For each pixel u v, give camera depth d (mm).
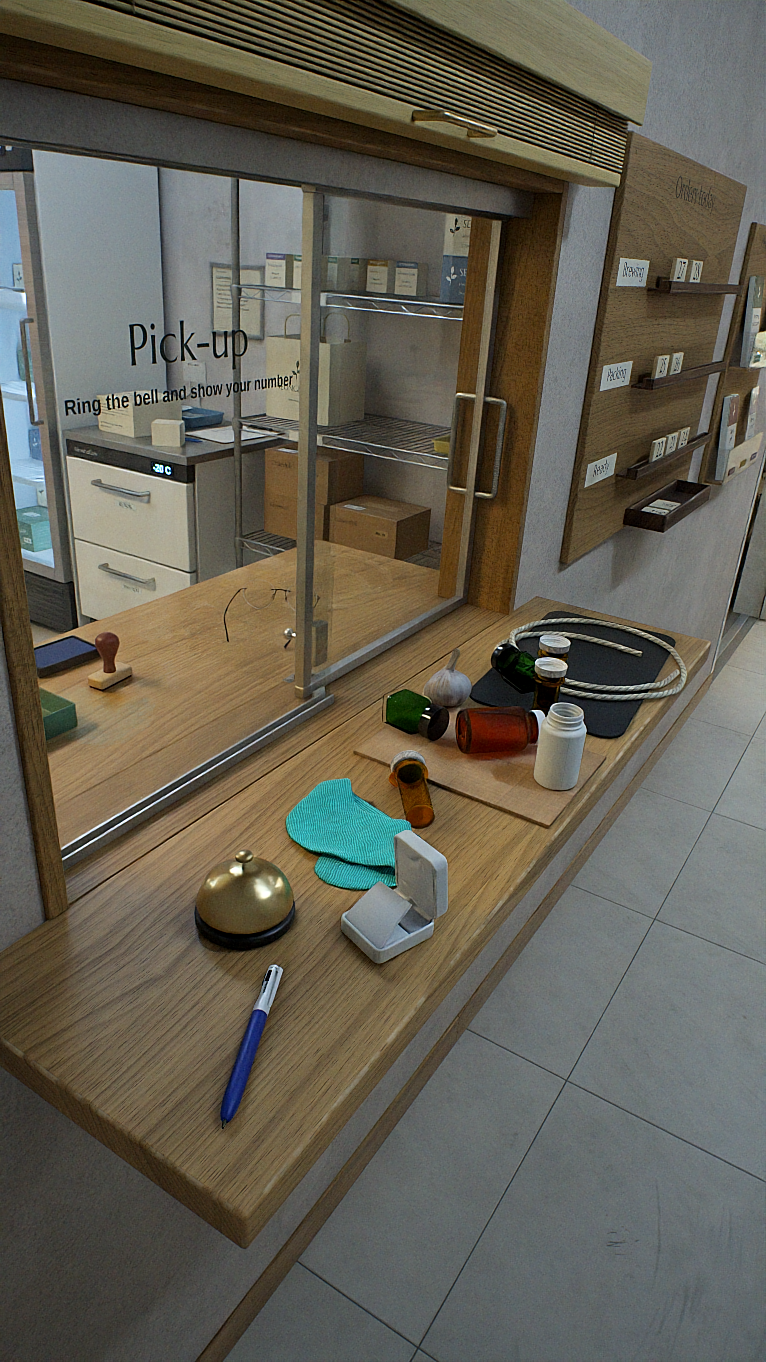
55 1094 587
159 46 500
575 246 1222
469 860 823
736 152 1756
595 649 1283
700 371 1780
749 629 4128
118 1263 966
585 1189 1568
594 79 948
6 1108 741
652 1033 1904
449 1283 1407
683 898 2324
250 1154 542
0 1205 769
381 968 692
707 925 2232
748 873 2438
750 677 3634
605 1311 1381
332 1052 616
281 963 690
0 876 664
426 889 717
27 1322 852
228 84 585
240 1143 548
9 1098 741
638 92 1059
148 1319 1063
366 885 776
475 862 821
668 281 1459
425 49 711
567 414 1377
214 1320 1230
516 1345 1329
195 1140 548
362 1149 1537
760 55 1711
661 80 1315
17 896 684
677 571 2397
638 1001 1986
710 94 1523
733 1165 1628
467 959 731
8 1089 737
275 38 571
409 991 672
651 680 1198
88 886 756
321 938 718
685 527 2326
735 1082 1798
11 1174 770
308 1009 650
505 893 784
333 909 751
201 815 861
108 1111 562
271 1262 1343
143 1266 1016
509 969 2053
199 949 698
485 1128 1670
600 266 1319
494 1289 1402
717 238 1756
